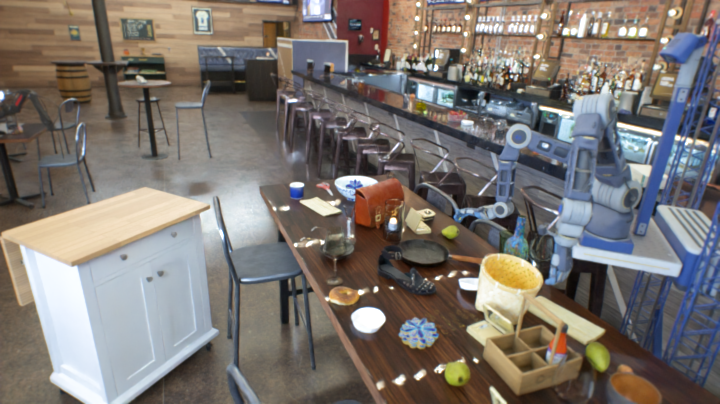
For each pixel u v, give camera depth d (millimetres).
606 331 1453
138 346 2159
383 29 11853
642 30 5155
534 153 3036
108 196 4841
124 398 2116
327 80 7002
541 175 3215
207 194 5021
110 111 8854
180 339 2405
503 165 1862
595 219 1540
